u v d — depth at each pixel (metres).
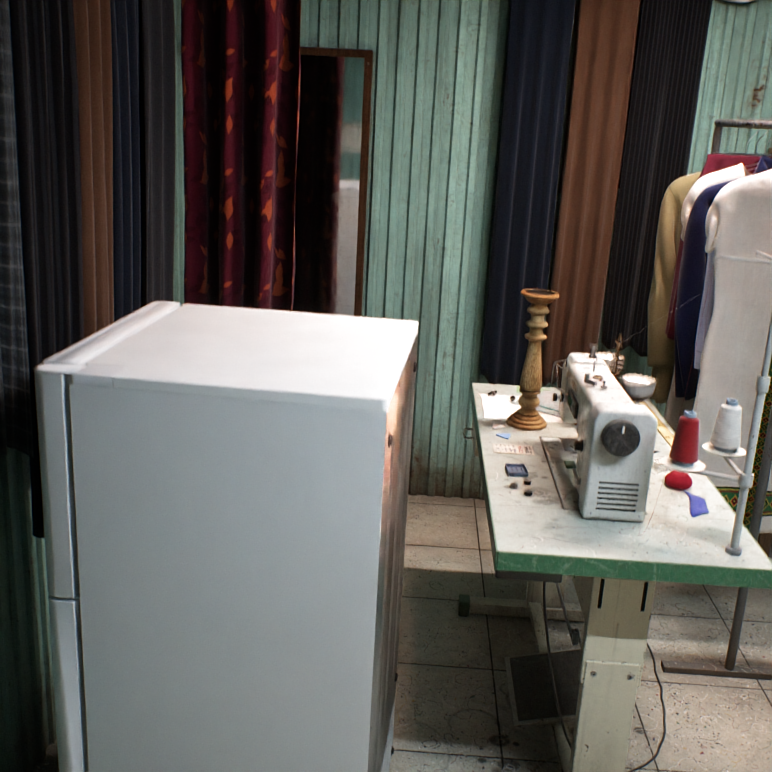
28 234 1.730
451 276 3.758
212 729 1.715
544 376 3.715
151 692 1.709
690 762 2.434
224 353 1.716
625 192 3.497
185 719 1.717
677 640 3.005
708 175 2.726
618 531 1.977
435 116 3.573
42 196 1.788
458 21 3.478
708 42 3.444
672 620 3.124
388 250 3.732
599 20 3.319
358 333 1.918
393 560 1.892
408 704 2.614
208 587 1.631
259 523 1.583
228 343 1.788
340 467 1.535
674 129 3.409
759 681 2.805
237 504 1.578
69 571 1.657
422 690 2.680
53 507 1.624
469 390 3.888
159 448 1.567
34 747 2.284
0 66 1.575
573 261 3.579
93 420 1.568
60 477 1.605
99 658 1.703
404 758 2.396
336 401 1.503
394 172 3.642
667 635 3.031
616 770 2.115
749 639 3.032
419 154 3.622
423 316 3.801
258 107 2.915
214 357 1.686
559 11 3.329
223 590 1.629
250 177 2.995
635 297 3.629
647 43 3.333
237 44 2.775
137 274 2.406
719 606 3.230
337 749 1.693
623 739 2.091
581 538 1.935
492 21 3.474
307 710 1.677
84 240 2.047
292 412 1.518
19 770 2.200
